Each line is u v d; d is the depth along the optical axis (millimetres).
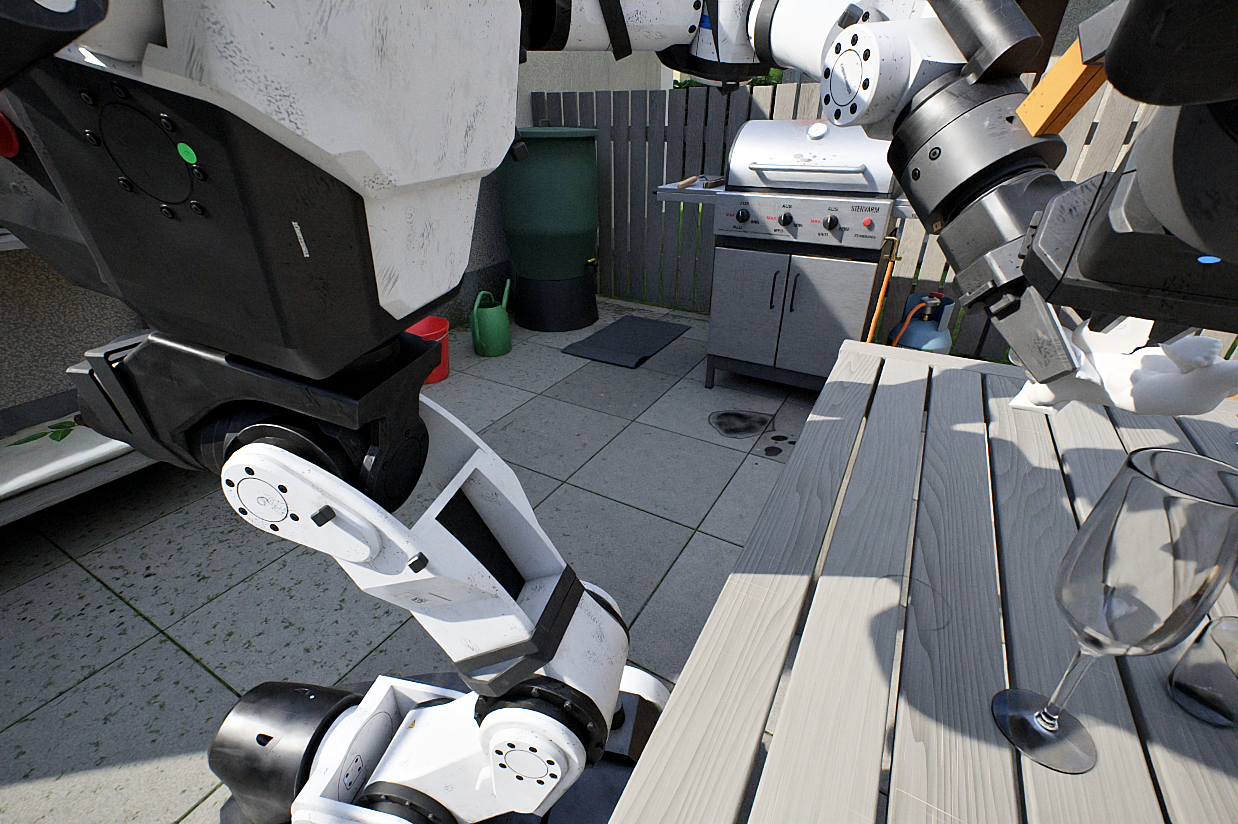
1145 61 138
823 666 425
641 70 4375
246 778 762
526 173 2793
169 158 284
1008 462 672
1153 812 340
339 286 340
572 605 580
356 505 443
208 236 310
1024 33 342
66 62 265
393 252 350
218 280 330
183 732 1136
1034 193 353
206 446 476
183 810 1012
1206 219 171
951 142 367
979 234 357
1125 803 344
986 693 406
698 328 3256
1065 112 339
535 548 590
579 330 3236
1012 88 361
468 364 2795
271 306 332
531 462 1996
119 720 1162
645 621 1366
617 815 336
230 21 233
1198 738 380
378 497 487
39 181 335
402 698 865
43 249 370
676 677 1231
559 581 576
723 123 2871
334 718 811
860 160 1875
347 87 263
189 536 1659
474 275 3319
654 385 2567
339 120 267
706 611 1393
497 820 837
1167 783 356
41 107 284
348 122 270
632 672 1021
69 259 370
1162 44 133
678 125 2993
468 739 664
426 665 1261
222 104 256
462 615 522
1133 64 141
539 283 3116
